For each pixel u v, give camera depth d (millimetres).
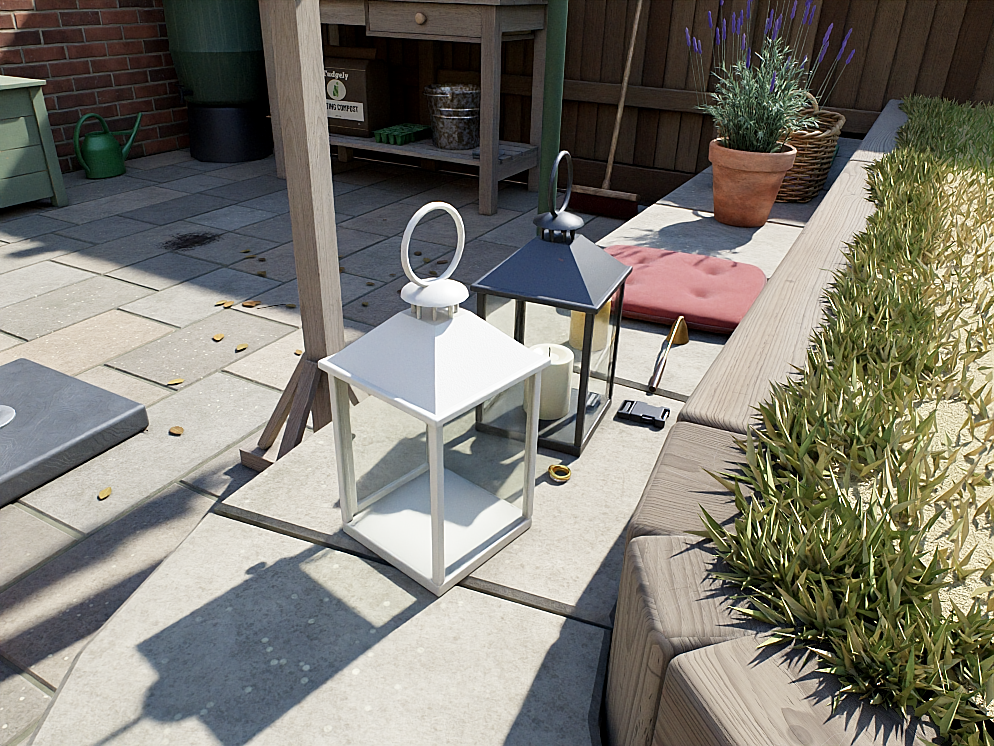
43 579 1237
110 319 2175
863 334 795
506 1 2850
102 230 2923
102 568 1265
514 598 696
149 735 552
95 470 1514
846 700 407
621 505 815
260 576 704
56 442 1489
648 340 1195
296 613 664
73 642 1123
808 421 647
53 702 576
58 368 1899
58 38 3554
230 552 732
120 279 2464
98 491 1454
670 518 544
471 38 2953
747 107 1727
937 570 470
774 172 1694
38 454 1450
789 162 1691
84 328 2116
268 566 716
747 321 871
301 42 1065
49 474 1465
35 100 2993
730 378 742
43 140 3062
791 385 700
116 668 605
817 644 442
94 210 3167
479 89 3424
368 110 3517
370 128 3563
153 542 1328
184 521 1381
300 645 632
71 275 2482
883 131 2120
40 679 1063
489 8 2857
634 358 1136
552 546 753
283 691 590
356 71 3450
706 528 520
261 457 1501
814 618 454
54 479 1483
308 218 1187
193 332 2110
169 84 4154
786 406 662
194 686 592
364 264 2645
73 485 1468
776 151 1679
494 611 673
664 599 472
